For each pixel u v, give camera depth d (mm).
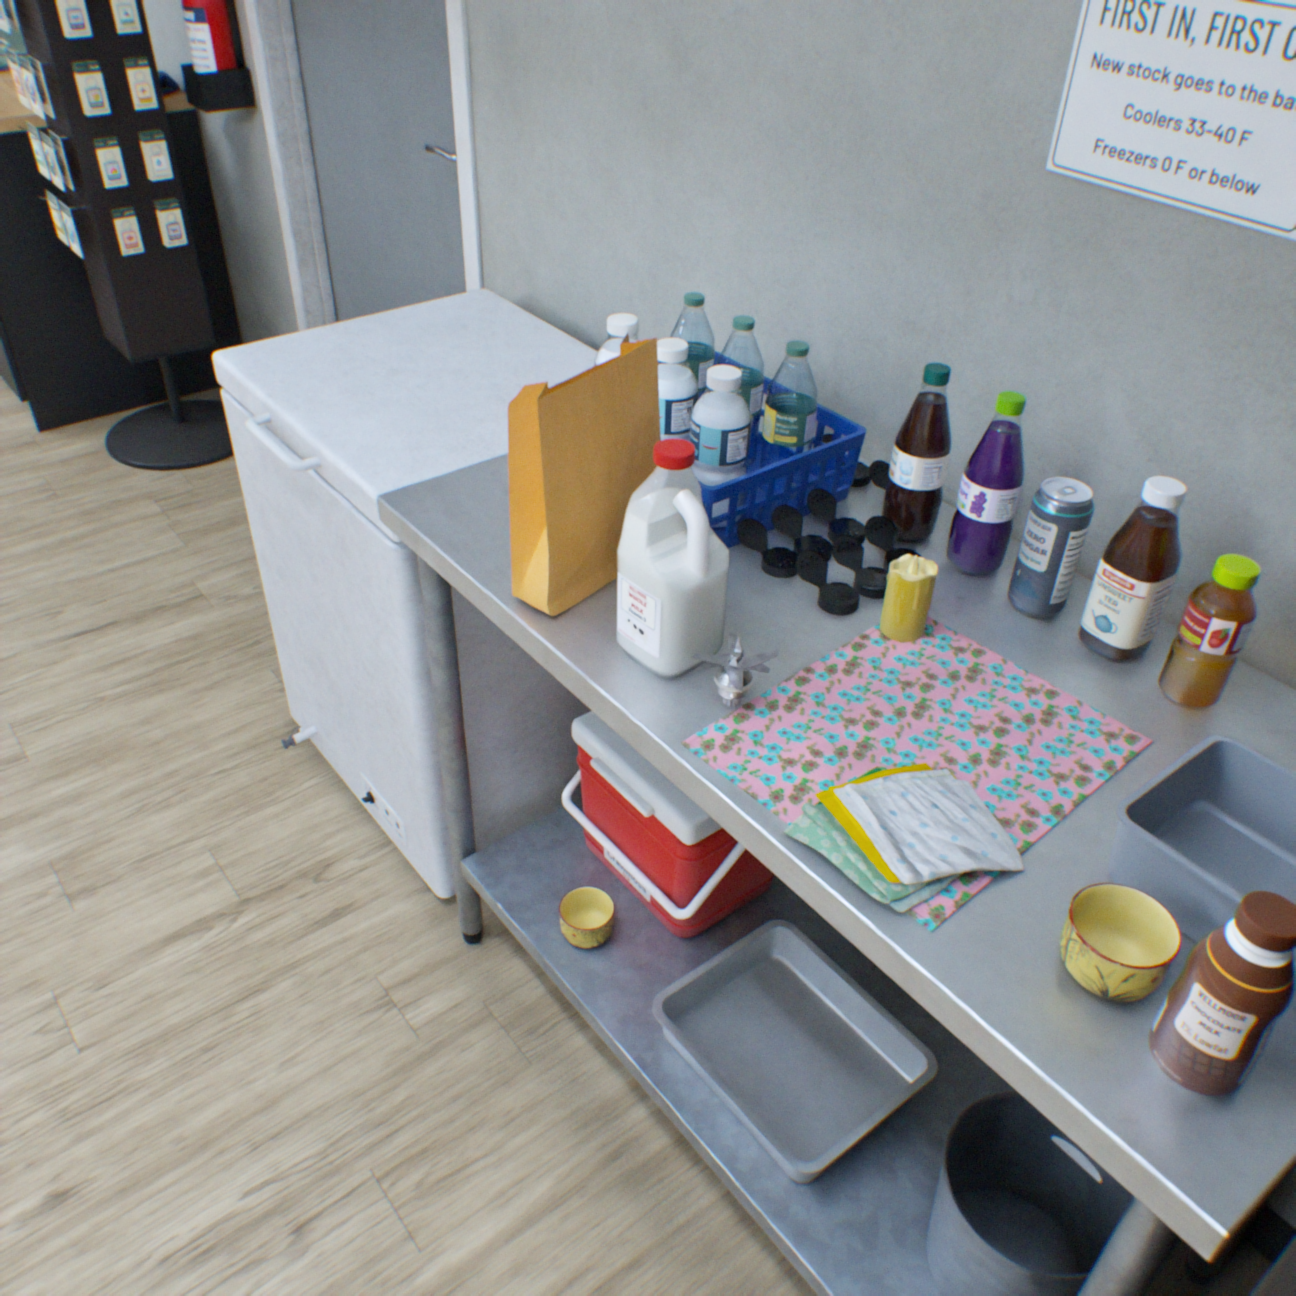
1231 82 1127
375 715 1994
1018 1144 1422
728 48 1636
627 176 1916
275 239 3244
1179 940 896
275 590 2213
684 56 1711
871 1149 1519
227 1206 1671
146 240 3078
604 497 1291
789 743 1152
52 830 2239
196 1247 1624
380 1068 1853
